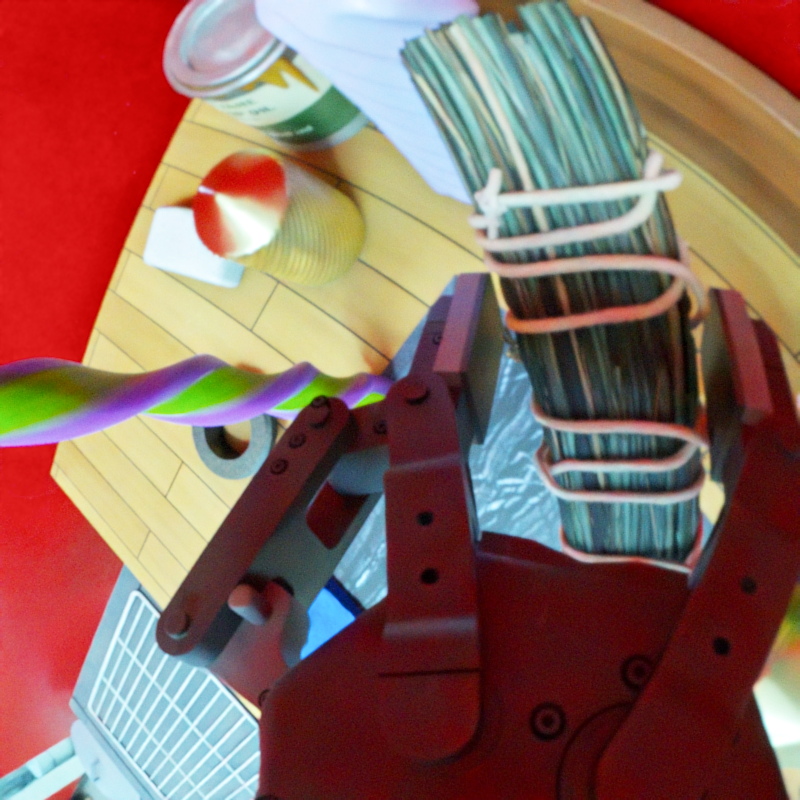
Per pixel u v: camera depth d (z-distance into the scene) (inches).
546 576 2.27
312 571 3.84
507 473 9.57
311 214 7.45
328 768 2.60
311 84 5.78
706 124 2.52
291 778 2.69
